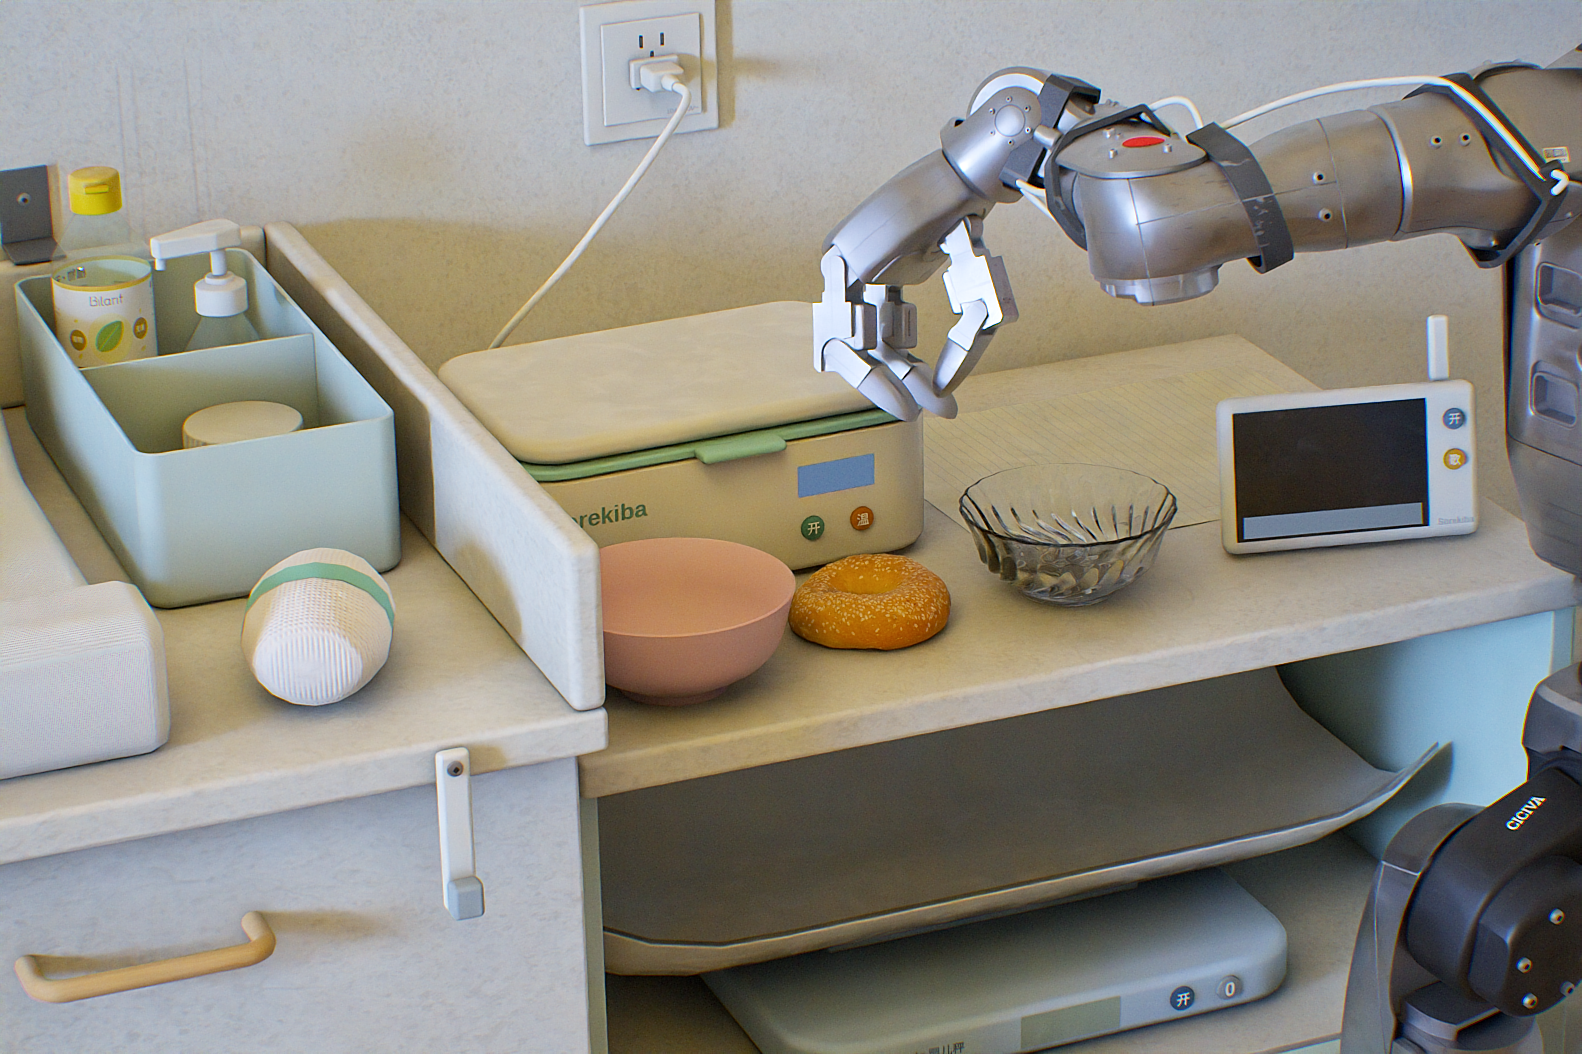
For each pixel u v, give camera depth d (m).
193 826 1.886
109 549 2.143
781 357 2.320
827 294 2.156
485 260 2.458
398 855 1.978
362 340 2.196
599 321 2.500
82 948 1.931
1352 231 1.986
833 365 2.157
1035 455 2.455
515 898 2.011
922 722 2.148
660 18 2.436
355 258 2.425
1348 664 2.548
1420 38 2.651
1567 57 2.064
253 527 2.065
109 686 1.884
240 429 2.159
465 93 2.415
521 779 1.989
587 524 2.224
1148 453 2.455
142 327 2.254
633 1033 2.371
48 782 1.886
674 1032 2.371
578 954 2.036
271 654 1.925
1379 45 2.641
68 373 2.166
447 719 1.941
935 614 2.202
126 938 1.938
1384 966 2.222
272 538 2.071
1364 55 2.639
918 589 2.207
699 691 2.121
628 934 2.247
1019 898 2.338
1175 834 2.480
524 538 1.970
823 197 2.528
